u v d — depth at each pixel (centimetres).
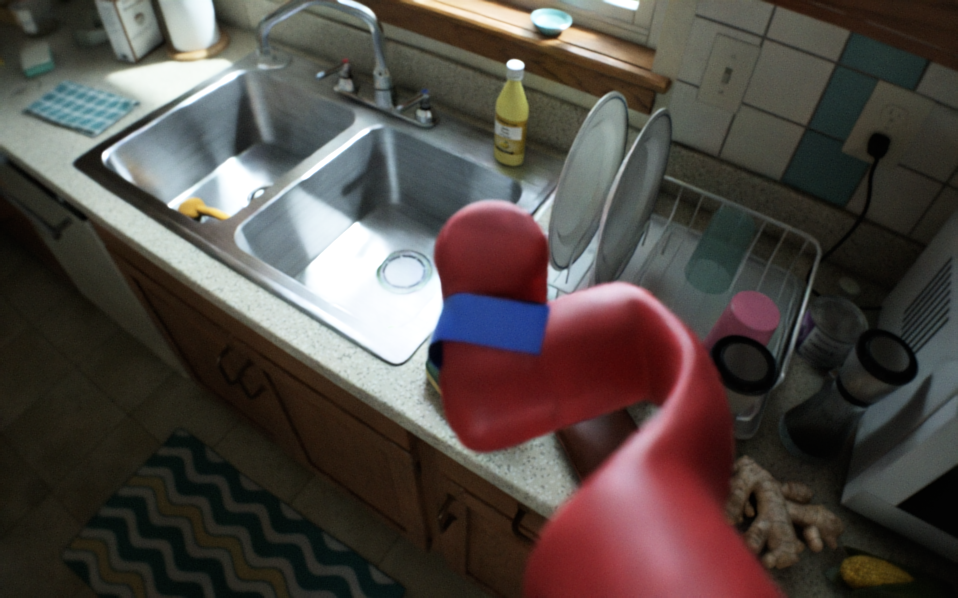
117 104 116.7
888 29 44.0
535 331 32.0
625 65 93.3
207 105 123.1
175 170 122.5
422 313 84.5
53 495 151.4
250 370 115.2
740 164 94.0
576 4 100.7
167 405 172.2
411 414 74.2
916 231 83.8
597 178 87.4
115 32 123.3
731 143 92.5
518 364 31.2
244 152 137.0
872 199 84.9
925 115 72.6
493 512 89.0
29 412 167.4
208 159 129.0
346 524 152.3
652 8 93.9
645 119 99.1
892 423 62.8
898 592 56.0
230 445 165.1
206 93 121.7
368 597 140.4
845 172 84.7
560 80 101.9
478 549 109.7
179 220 95.2
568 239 84.3
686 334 28.0
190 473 158.5
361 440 104.1
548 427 32.4
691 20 83.8
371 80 125.5
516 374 31.1
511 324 32.3
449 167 112.5
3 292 197.3
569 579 18.4
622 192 76.4
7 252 210.1
